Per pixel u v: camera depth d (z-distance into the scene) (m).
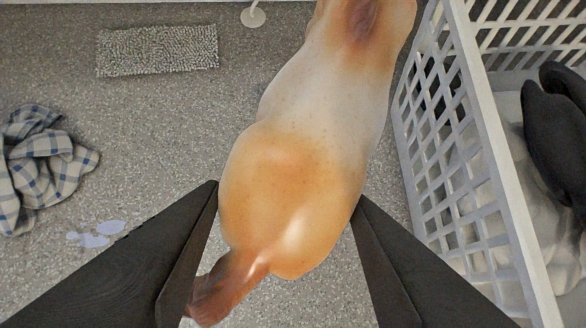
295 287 0.491
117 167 0.537
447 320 0.080
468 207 0.473
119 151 0.545
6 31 0.608
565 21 0.470
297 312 0.481
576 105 0.422
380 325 0.104
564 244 0.475
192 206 0.125
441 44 0.632
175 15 0.631
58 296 0.074
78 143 0.547
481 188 0.469
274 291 0.488
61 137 0.518
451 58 0.623
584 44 0.514
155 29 0.609
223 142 0.557
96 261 0.088
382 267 0.107
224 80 0.592
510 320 0.082
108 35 0.604
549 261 0.456
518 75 0.564
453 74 0.356
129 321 0.071
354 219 0.146
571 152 0.392
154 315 0.079
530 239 0.258
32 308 0.070
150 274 0.085
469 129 0.509
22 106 0.559
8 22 0.614
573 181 0.375
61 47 0.602
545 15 0.458
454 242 0.486
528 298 0.254
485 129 0.289
